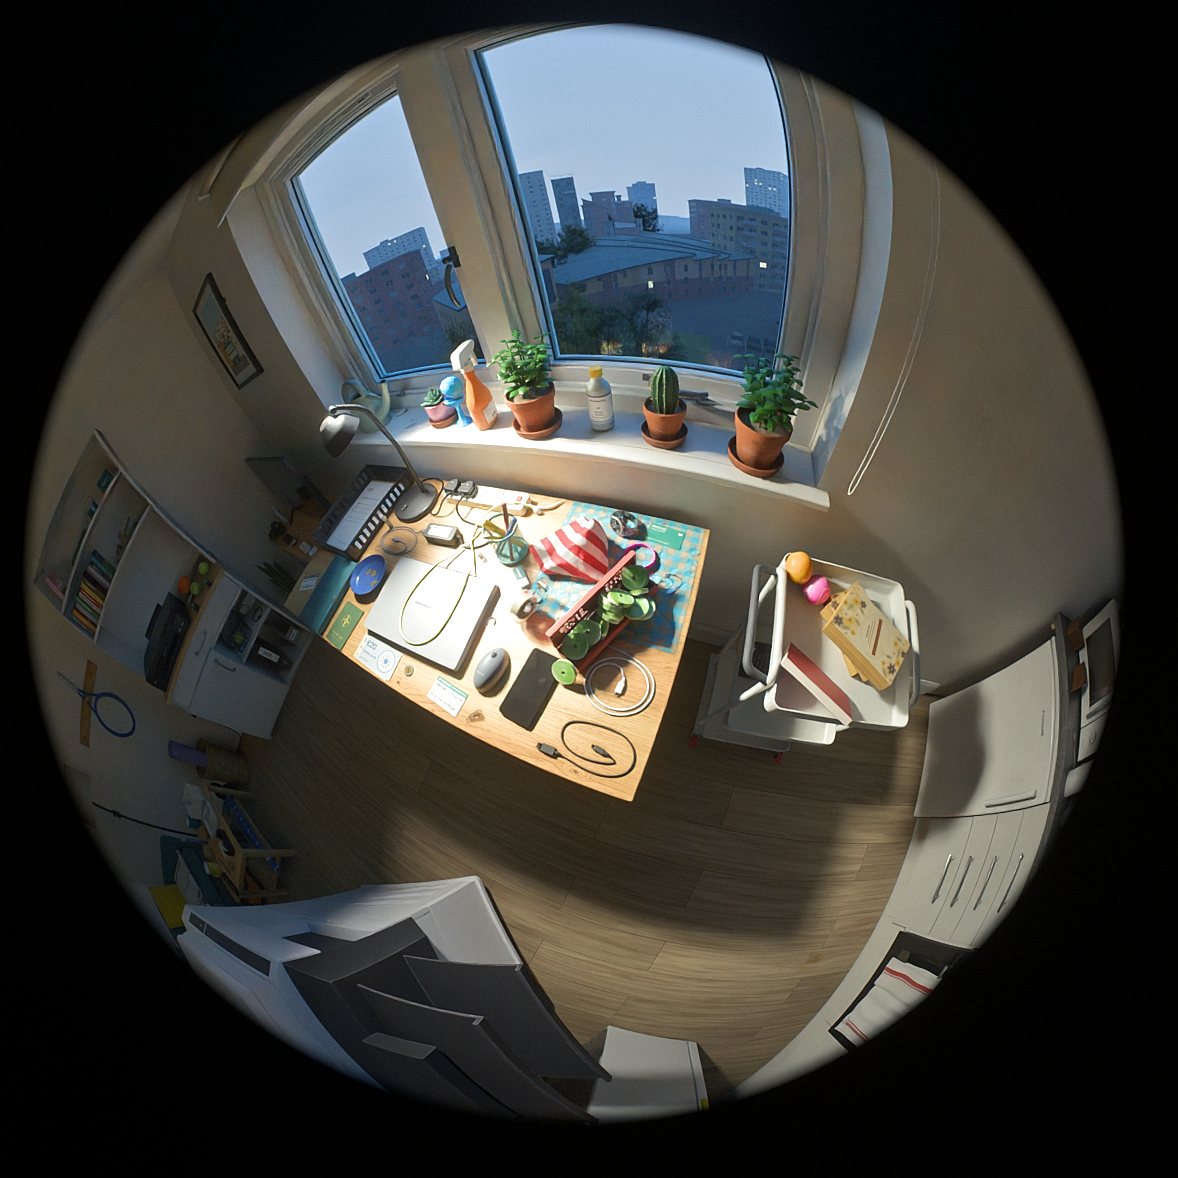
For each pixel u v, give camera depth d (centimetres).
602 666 63.9
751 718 80.9
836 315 35.3
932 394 27.0
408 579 80.1
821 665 55.7
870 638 45.1
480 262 50.5
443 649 68.6
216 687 100.1
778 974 46.8
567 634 63.8
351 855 100.3
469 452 89.9
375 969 21.3
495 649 66.9
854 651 45.6
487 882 94.7
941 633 65.1
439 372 87.7
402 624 73.5
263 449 135.7
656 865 92.0
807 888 70.3
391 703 141.5
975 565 41.9
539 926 82.2
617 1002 54.9
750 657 54.1
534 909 86.9
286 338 65.0
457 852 102.5
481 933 67.6
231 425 109.5
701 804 102.0
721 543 83.0
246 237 27.2
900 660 41.2
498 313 61.9
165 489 79.0
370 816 112.0
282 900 76.6
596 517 82.9
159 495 75.9
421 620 73.2
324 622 78.3
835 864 72.2
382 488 105.5
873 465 44.5
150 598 77.4
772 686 53.0
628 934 76.5
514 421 76.7
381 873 96.1
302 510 141.6
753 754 107.7
